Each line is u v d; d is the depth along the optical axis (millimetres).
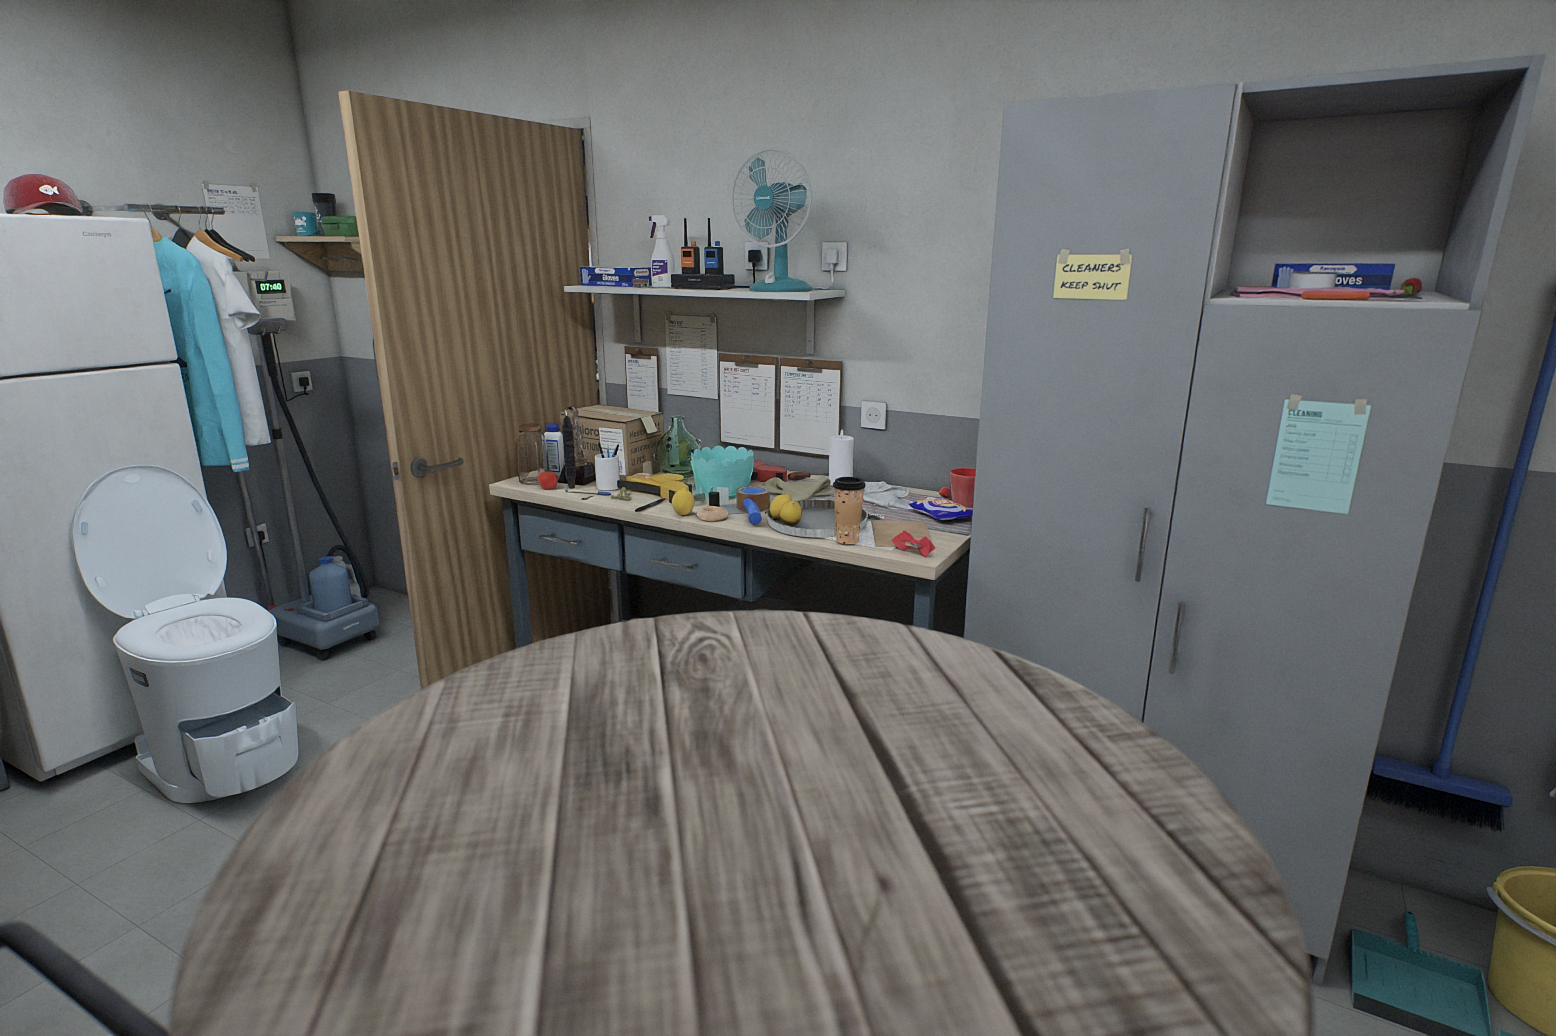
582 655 1325
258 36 3519
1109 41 2173
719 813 955
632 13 2815
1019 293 1929
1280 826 1947
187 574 2845
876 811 960
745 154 2743
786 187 2536
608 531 2612
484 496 2901
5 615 2536
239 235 3560
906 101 2454
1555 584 2014
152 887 2324
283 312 3648
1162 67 2132
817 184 2649
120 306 2663
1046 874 865
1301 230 2068
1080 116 1781
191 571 2853
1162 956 768
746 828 931
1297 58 2000
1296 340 1694
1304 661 1834
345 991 732
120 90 3151
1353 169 1992
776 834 921
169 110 3289
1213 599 1892
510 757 1060
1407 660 2197
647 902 827
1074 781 1015
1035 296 1914
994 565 2124
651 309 3078
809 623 1439
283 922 806
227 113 3460
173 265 2933
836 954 767
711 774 1026
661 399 3159
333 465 4065
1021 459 2023
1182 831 930
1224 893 843
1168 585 1931
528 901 828
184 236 3045
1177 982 743
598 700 1194
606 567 2655
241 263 3584
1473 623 2062
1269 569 1822
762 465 2851
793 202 2464
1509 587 2057
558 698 1198
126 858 2434
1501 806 2128
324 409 3985
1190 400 1814
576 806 968
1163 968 756
